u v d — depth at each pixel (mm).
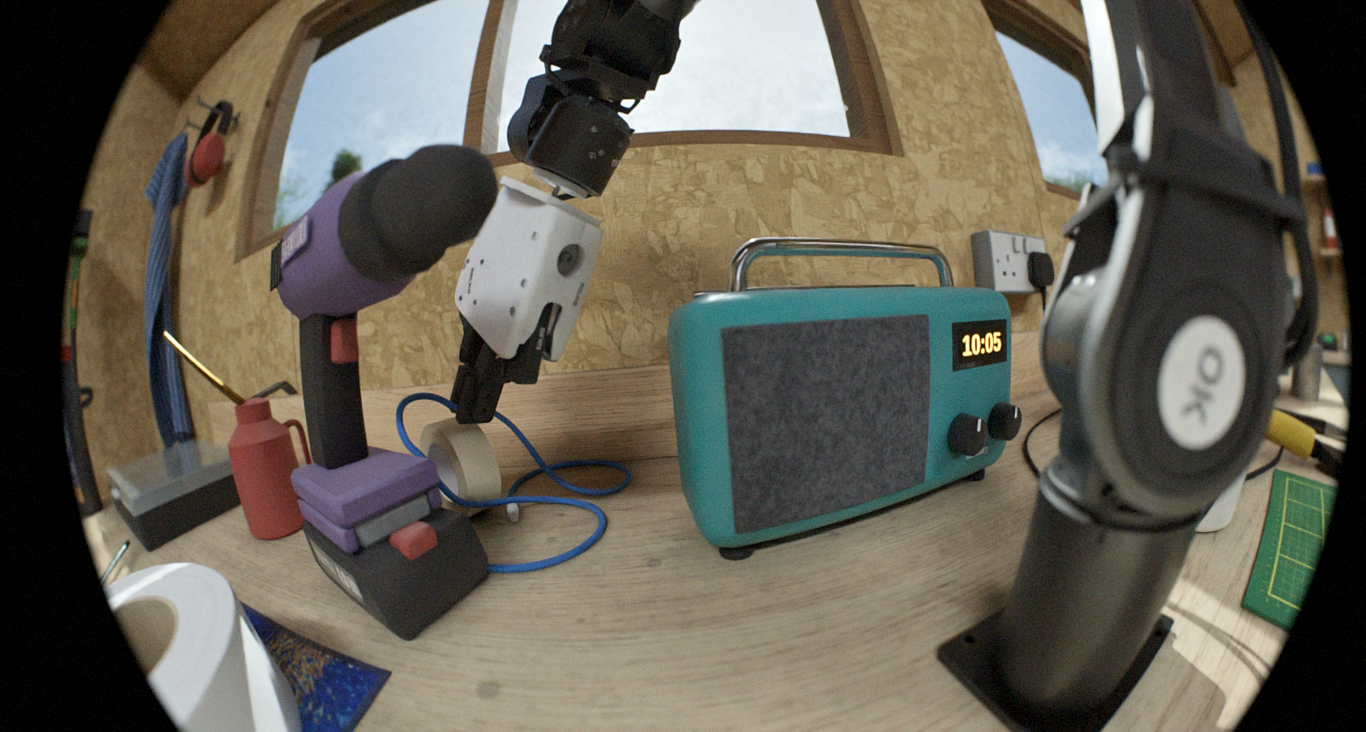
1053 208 460
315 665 71
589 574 193
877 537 205
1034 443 285
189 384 287
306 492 122
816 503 193
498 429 372
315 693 56
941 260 248
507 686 104
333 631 99
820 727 86
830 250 226
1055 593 64
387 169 105
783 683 110
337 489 120
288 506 173
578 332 395
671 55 189
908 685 95
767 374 180
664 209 394
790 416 185
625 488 319
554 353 233
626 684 114
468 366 243
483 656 118
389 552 128
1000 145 437
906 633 123
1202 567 54
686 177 393
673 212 395
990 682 78
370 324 361
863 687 100
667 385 389
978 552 163
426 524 151
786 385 183
